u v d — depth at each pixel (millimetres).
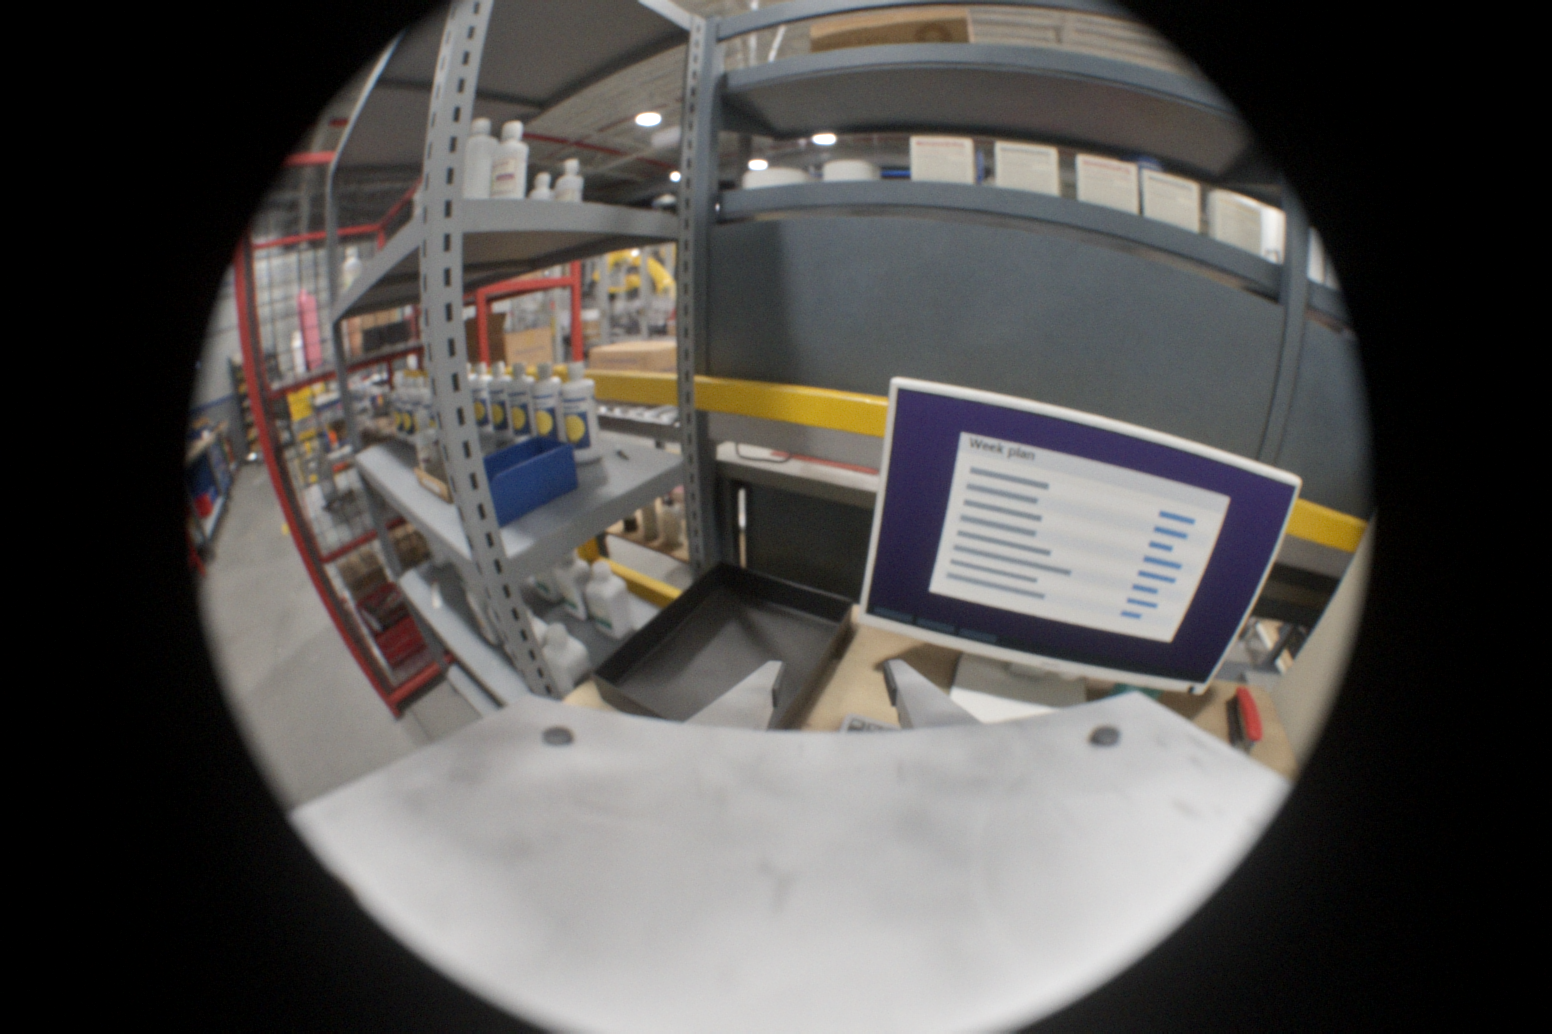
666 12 383
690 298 687
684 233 625
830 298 740
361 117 377
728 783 57
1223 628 326
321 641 1214
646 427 1428
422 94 399
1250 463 279
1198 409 493
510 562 479
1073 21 1866
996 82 490
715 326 864
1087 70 365
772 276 770
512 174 381
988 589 471
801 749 68
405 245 321
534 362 1587
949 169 588
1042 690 537
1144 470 350
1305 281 287
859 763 62
